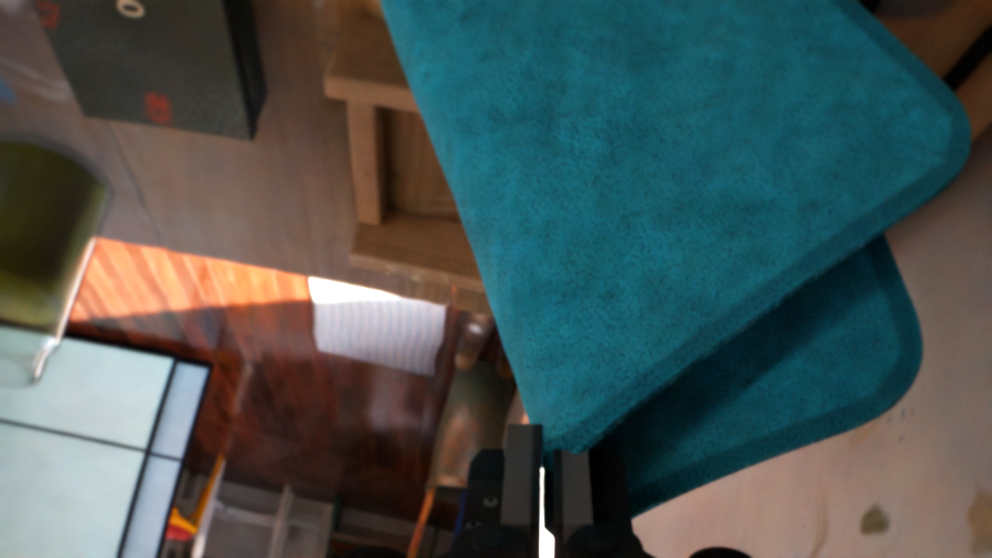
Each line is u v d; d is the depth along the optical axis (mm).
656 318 168
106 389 3168
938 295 346
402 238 409
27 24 300
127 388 3179
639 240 173
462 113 190
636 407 165
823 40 173
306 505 5383
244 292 2637
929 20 235
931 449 333
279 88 332
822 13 174
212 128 327
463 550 142
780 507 486
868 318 177
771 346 185
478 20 189
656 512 775
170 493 3169
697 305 166
